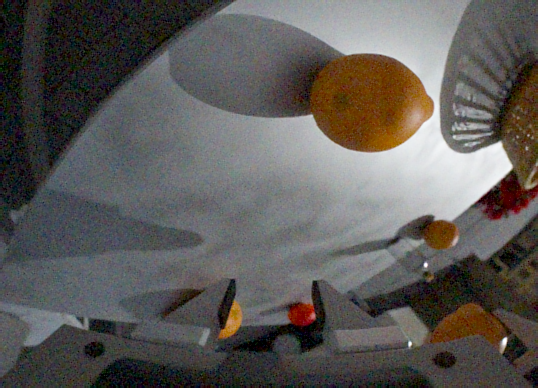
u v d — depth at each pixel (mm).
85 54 410
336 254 348
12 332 288
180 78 116
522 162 241
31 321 343
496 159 373
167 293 259
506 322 150
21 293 170
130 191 152
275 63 129
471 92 211
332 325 80
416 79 104
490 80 210
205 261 239
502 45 177
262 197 205
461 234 3124
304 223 256
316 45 129
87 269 184
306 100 155
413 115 107
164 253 208
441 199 373
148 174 149
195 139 146
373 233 348
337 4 112
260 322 476
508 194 560
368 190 259
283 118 159
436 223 406
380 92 103
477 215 2808
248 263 272
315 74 143
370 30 131
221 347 2577
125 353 52
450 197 388
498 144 332
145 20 409
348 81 109
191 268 239
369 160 224
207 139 149
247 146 164
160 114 126
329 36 126
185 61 111
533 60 215
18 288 164
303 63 135
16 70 353
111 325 1041
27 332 336
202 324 79
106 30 391
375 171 240
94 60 426
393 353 55
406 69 103
